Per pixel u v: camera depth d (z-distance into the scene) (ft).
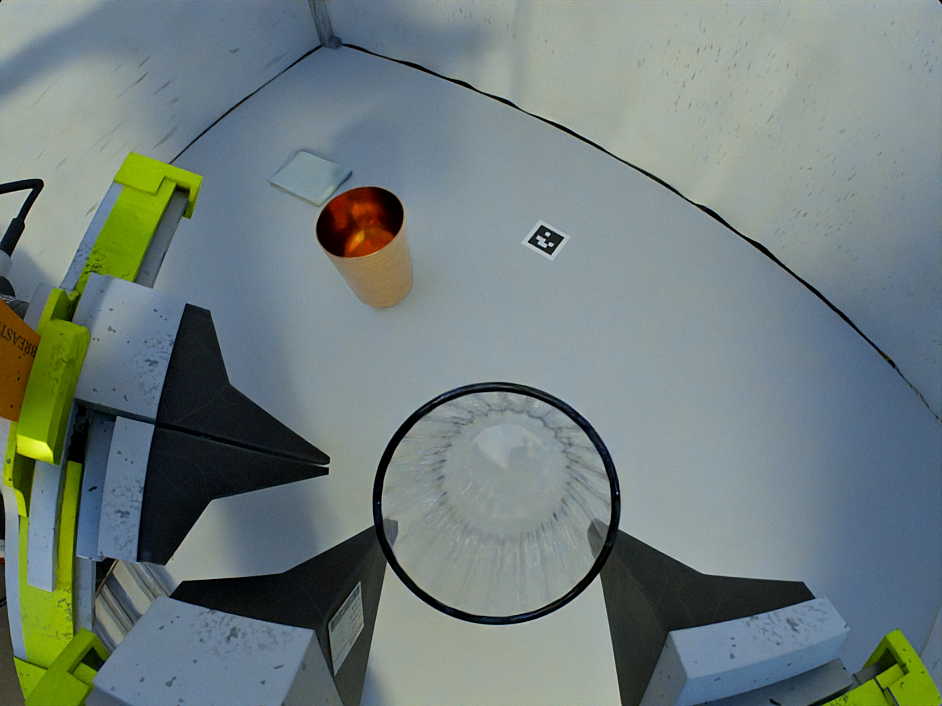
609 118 1.534
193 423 0.351
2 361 0.194
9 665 1.713
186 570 1.161
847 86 0.763
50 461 0.228
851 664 0.942
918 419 1.240
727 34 0.933
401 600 1.142
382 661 1.079
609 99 1.457
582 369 1.361
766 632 0.188
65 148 1.215
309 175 1.634
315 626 0.228
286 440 0.433
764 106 1.051
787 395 1.308
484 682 1.054
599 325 1.410
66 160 1.257
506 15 1.387
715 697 0.178
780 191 1.251
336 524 1.219
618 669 0.284
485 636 1.102
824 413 1.278
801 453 1.237
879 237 1.048
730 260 1.492
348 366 1.384
